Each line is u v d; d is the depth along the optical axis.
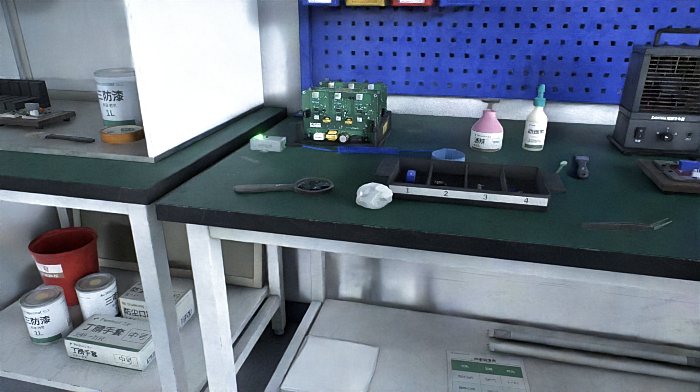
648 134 0.990
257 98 1.400
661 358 1.340
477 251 0.664
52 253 1.572
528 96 1.252
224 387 0.926
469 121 1.285
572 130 1.198
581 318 1.503
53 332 1.349
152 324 0.979
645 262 0.615
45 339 1.345
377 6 1.256
